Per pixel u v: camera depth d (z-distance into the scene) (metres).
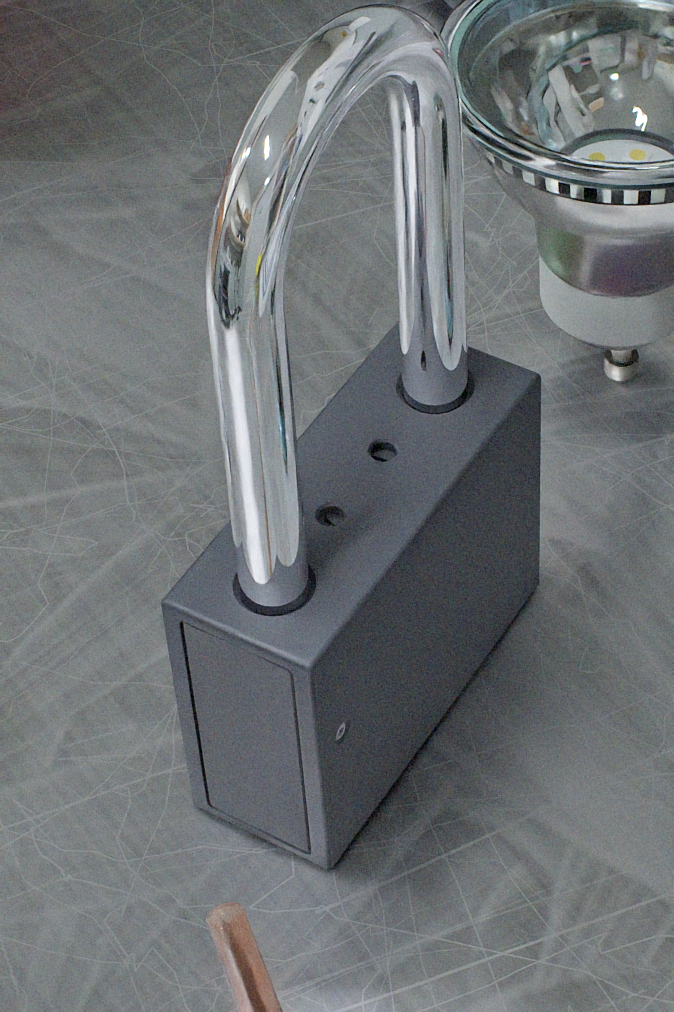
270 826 0.387
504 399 0.383
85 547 0.434
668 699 0.406
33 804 0.398
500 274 0.475
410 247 0.360
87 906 0.385
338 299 0.473
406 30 0.323
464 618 0.396
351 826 0.386
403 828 0.392
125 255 0.484
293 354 0.463
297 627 0.355
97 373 0.463
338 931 0.380
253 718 0.368
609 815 0.391
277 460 0.336
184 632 0.362
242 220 0.310
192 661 0.366
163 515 0.438
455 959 0.375
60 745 0.406
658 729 0.402
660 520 0.431
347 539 0.366
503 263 0.477
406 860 0.388
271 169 0.309
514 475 0.392
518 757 0.400
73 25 0.535
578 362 0.458
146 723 0.408
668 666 0.410
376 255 0.480
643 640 0.414
